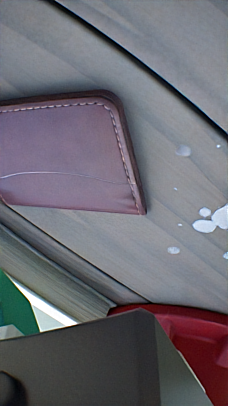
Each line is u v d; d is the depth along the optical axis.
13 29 0.147
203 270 0.226
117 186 0.188
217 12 0.116
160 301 0.270
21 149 0.189
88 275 0.277
